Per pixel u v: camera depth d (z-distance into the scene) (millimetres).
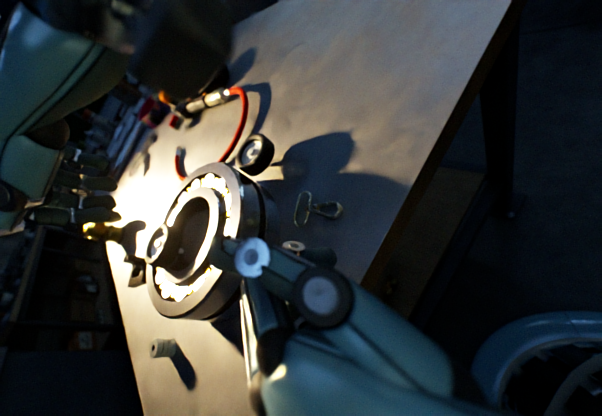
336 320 88
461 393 71
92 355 1722
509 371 522
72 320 2254
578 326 496
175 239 324
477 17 237
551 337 512
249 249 112
